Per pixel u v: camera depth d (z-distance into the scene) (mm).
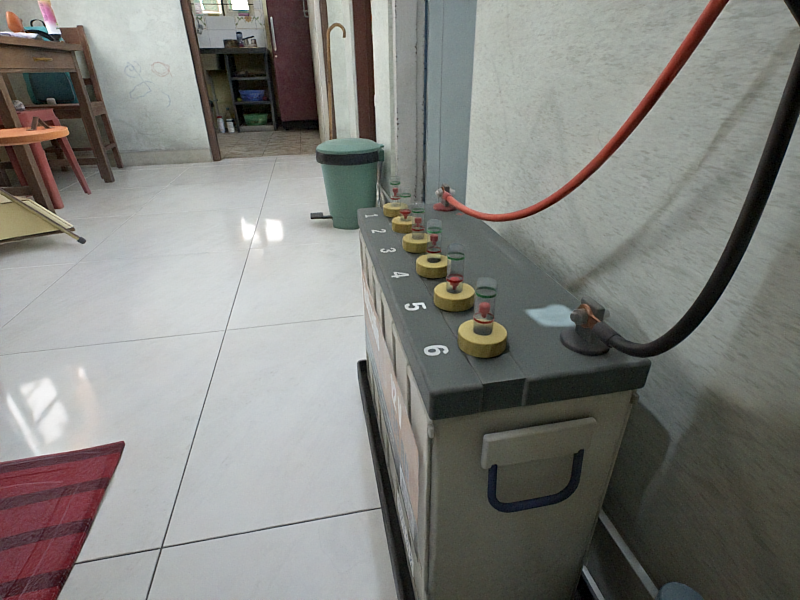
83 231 1883
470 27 1543
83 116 2537
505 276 505
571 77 526
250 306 1257
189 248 1681
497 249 581
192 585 576
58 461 749
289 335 1116
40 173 2127
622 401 378
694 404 395
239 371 985
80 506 670
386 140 1833
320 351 1050
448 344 383
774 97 301
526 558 463
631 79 430
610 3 448
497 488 399
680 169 384
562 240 582
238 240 1752
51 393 928
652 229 423
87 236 1824
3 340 1117
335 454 768
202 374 978
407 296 465
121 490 709
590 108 497
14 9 2693
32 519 653
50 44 2149
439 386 332
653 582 474
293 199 2298
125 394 921
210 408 878
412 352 381
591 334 366
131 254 1634
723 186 345
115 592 569
